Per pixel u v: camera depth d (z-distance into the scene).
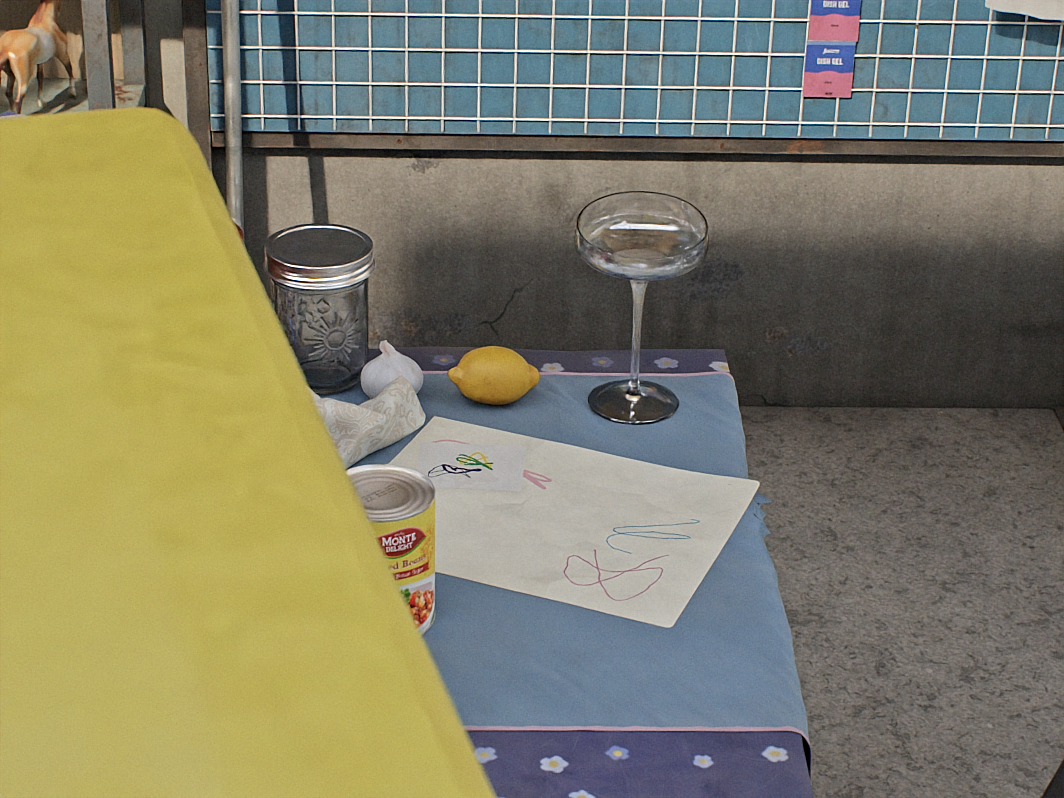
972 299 3.492
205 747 0.640
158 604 0.698
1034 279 3.479
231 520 0.740
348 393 1.960
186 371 0.824
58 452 0.773
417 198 3.391
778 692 1.596
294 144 3.308
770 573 1.727
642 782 1.507
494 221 3.411
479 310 3.478
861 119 3.302
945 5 3.227
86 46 2.893
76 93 3.219
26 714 0.650
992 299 3.493
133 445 0.778
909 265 3.463
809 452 3.448
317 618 0.694
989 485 3.375
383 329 3.489
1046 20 3.241
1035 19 3.240
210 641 0.683
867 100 3.289
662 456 1.880
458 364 1.933
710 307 3.486
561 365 2.016
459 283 3.457
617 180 3.386
